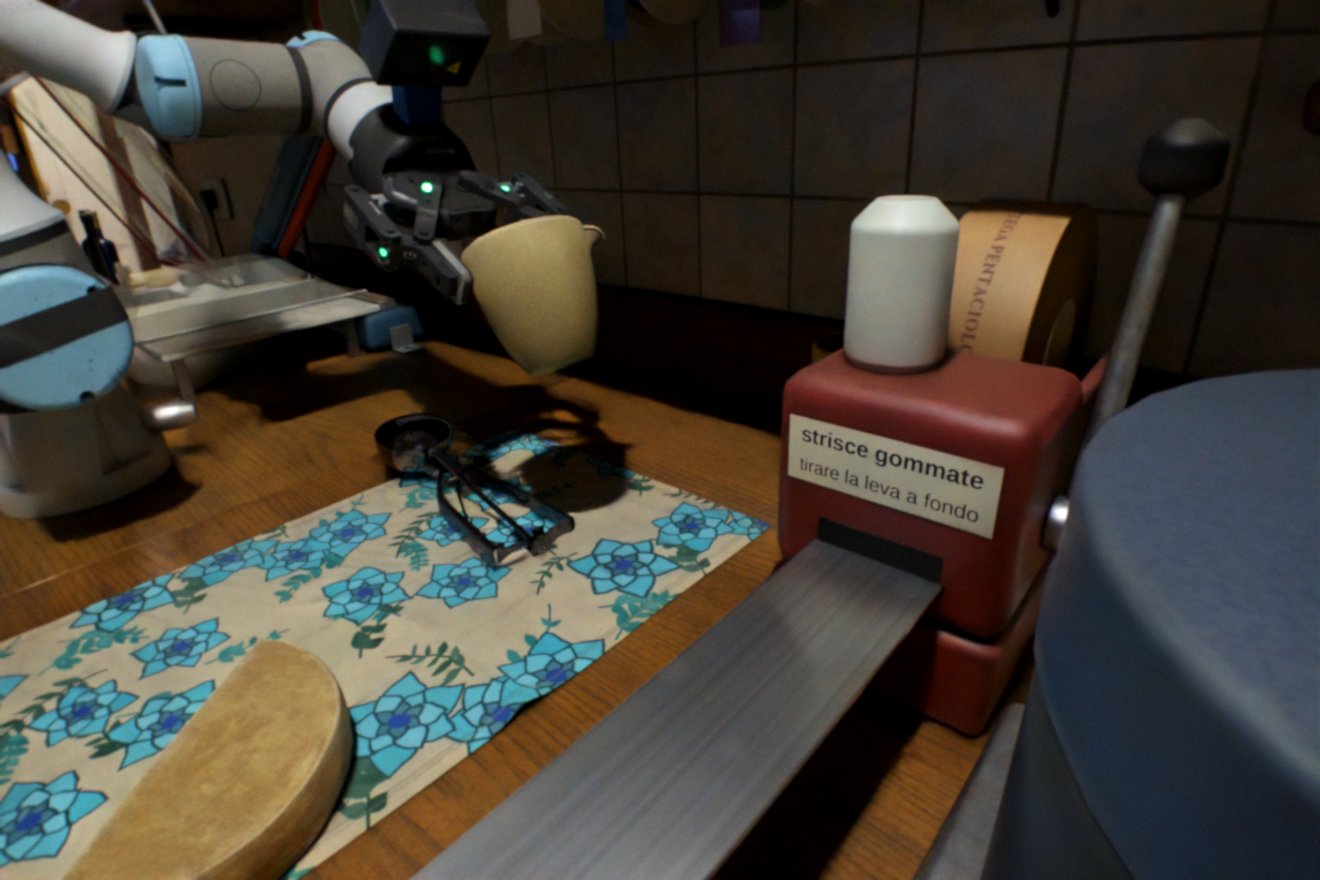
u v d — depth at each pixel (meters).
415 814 0.280
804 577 0.293
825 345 0.544
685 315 0.693
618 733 0.221
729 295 0.662
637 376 0.765
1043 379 0.284
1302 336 0.394
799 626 0.264
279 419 0.693
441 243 0.416
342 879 0.254
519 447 0.604
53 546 0.482
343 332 0.912
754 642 0.257
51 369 0.411
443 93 0.842
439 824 0.275
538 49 0.716
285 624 0.394
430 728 0.320
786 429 0.312
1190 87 0.391
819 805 0.276
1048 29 0.427
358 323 0.875
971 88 0.468
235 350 0.938
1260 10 0.359
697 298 0.689
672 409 0.672
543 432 0.634
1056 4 0.415
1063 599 0.072
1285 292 0.393
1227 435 0.081
